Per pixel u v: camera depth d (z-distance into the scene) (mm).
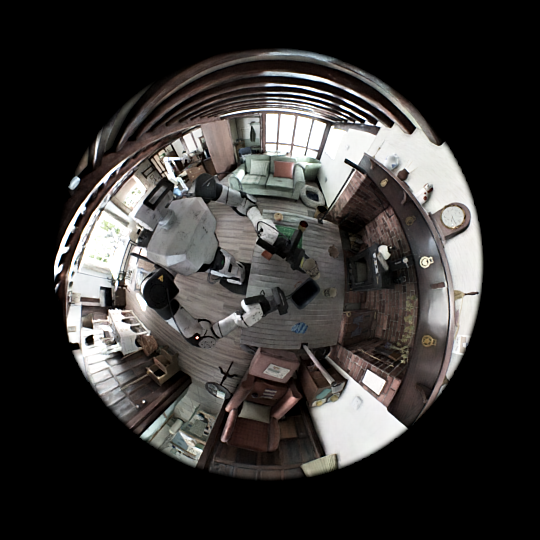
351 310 1388
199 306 1400
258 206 1963
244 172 1619
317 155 1737
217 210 1952
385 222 902
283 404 493
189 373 918
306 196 1877
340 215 1497
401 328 399
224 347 1222
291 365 845
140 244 168
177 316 213
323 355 959
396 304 614
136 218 79
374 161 318
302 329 656
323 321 684
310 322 686
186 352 1094
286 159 1376
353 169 312
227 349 1214
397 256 712
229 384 955
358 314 962
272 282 785
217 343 1235
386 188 379
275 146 1739
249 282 771
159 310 164
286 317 701
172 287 210
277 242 453
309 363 1034
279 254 475
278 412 409
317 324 679
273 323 688
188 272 274
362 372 351
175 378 623
